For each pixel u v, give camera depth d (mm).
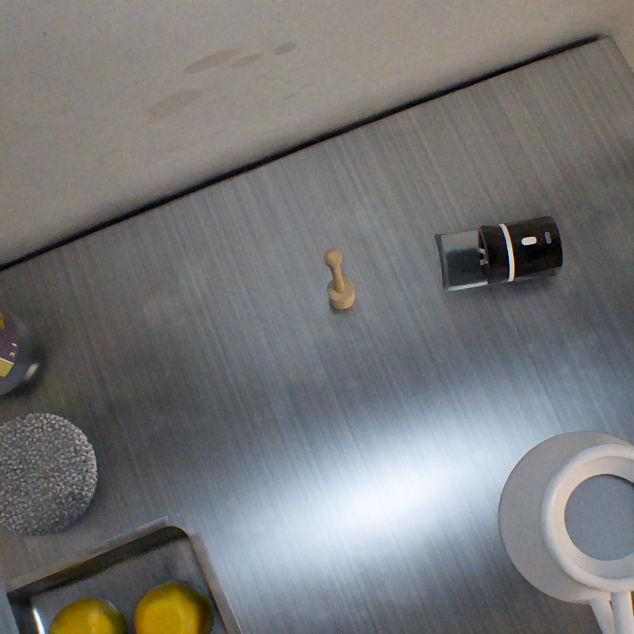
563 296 659
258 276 680
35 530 636
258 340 668
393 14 571
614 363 644
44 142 556
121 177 645
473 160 689
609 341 649
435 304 665
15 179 585
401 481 636
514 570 616
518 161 687
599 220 671
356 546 628
